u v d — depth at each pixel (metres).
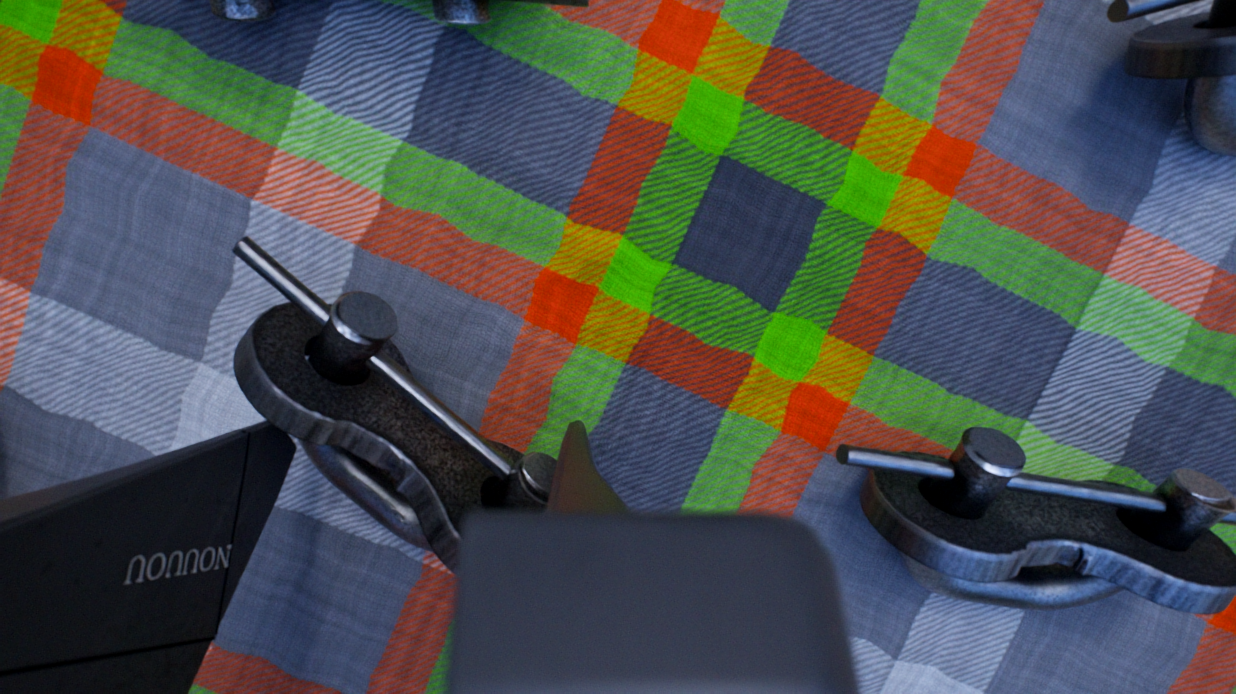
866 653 0.179
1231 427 0.171
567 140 0.160
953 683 0.181
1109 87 0.160
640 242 0.163
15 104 0.156
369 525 0.172
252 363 0.130
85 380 0.166
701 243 0.164
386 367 0.138
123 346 0.165
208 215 0.161
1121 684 0.178
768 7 0.156
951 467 0.143
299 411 0.129
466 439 0.140
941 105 0.160
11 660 0.086
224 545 0.129
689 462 0.171
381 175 0.160
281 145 0.159
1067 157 0.162
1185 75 0.135
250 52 0.156
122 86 0.156
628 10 0.156
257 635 0.176
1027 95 0.160
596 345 0.167
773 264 0.165
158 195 0.160
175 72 0.156
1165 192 0.164
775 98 0.159
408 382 0.139
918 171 0.162
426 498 0.138
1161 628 0.176
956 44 0.158
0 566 0.084
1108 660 0.178
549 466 0.143
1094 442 0.172
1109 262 0.166
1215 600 0.139
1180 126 0.161
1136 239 0.165
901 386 0.169
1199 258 0.166
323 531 0.172
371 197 0.161
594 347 0.167
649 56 0.157
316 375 0.138
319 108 0.158
